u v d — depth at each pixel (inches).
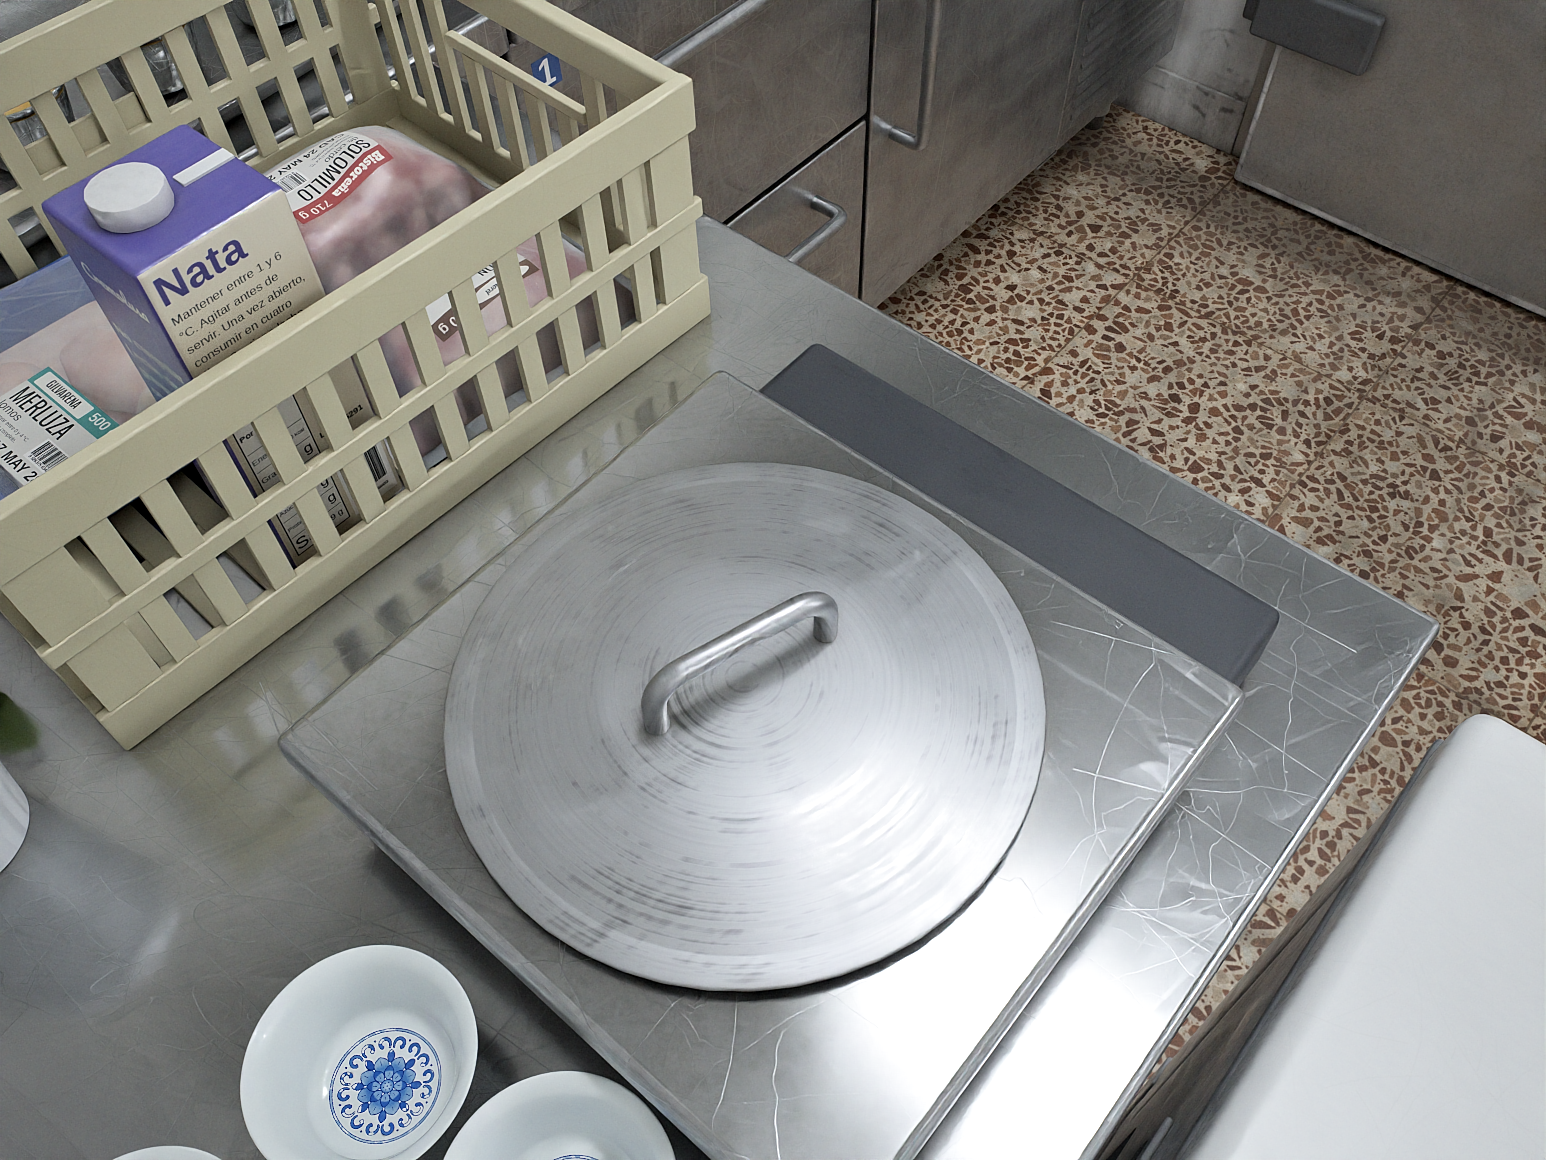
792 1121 17.35
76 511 20.27
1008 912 18.98
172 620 23.13
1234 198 85.49
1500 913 22.64
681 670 19.15
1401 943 22.36
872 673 20.61
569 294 26.35
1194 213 84.67
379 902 22.29
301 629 25.62
